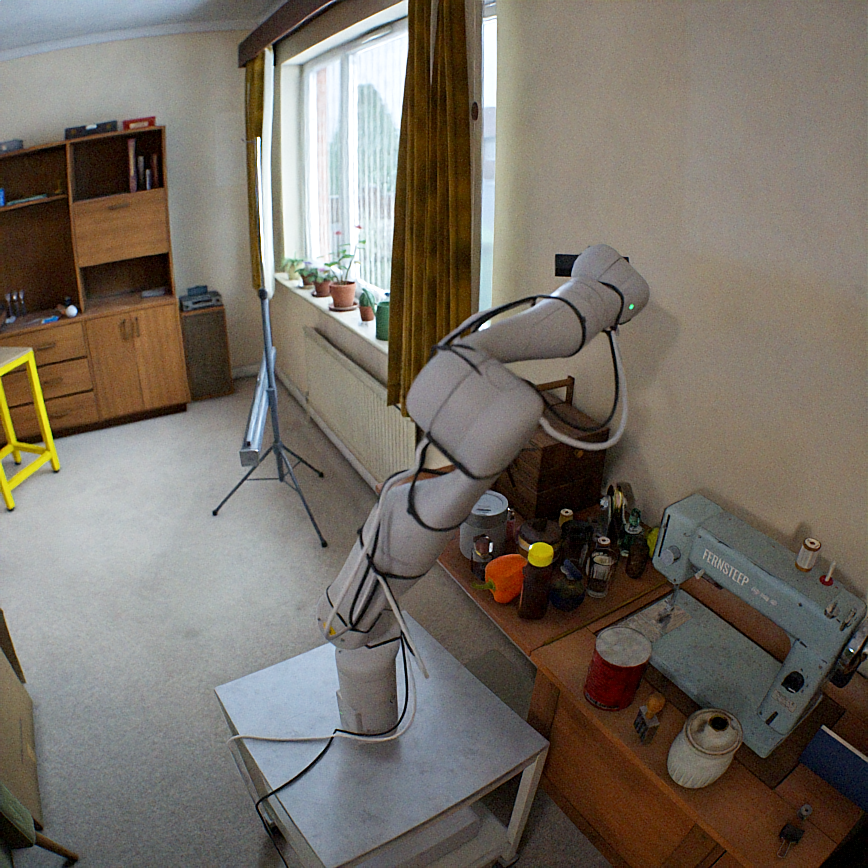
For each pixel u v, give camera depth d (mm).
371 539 595
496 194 1565
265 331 2310
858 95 648
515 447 524
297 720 946
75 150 2997
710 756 624
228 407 3694
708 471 1123
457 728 942
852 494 826
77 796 1226
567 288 662
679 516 865
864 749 649
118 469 2951
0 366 2388
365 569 632
